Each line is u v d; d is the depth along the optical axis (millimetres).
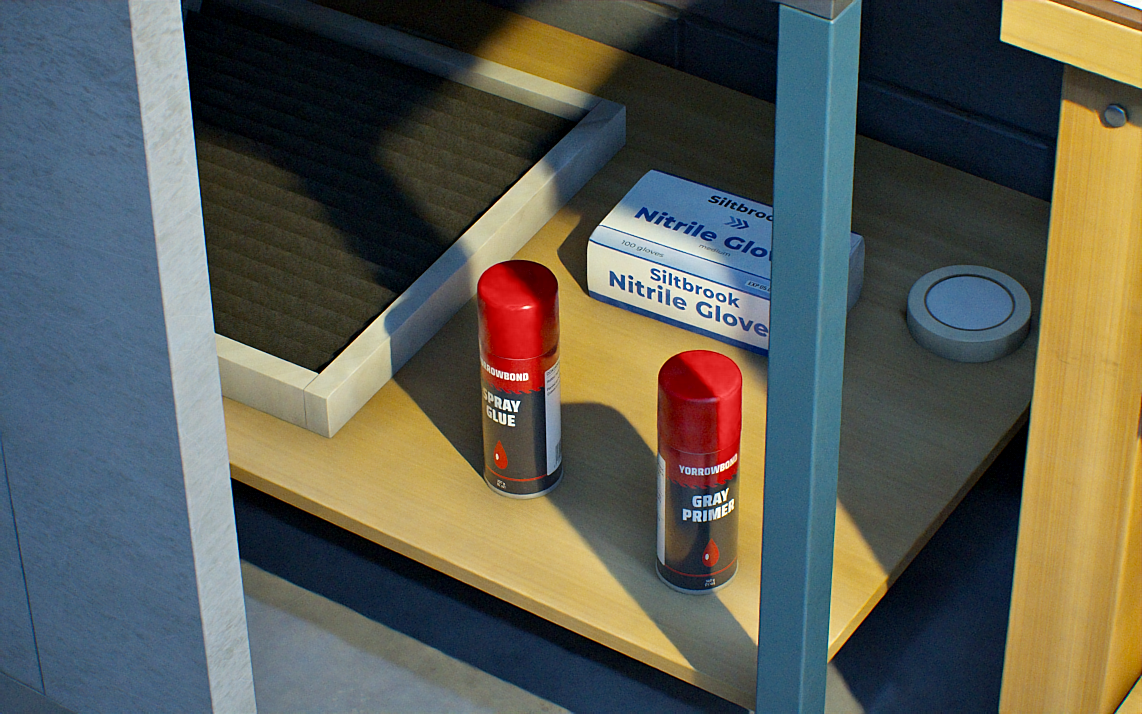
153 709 2202
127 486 2067
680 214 2777
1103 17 1903
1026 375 2701
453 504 2585
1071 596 2238
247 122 2957
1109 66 1919
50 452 2098
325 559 2798
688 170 2939
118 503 2085
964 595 2748
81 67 1856
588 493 2593
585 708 2650
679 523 2456
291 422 2666
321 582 2775
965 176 2926
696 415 2382
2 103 1919
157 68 1843
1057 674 2289
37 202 1953
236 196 2868
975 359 2712
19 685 2288
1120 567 2196
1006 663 2314
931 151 3010
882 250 2840
